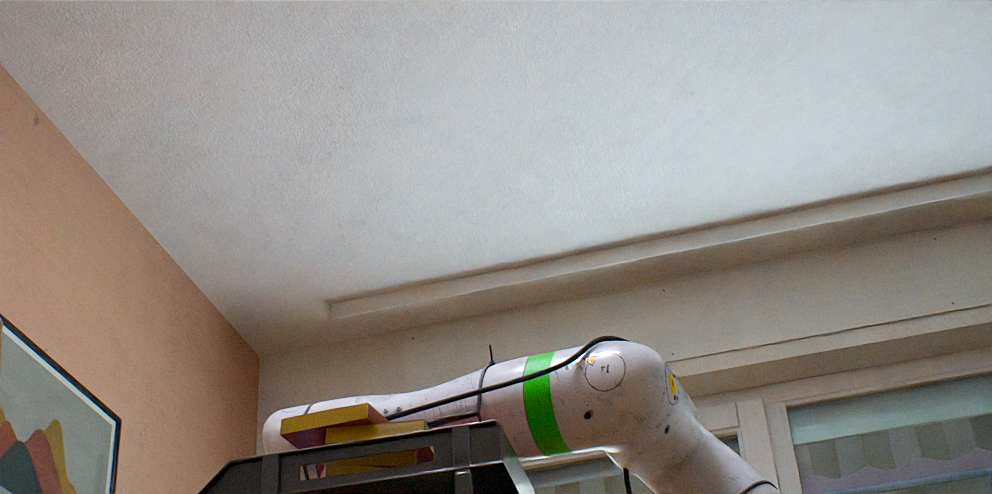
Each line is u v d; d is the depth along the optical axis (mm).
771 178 3495
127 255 3415
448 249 3691
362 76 3102
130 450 3233
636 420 1631
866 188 3551
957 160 3470
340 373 4007
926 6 3000
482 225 3606
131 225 3469
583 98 3201
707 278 3818
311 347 4083
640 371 1627
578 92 3183
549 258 3750
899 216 3663
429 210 3540
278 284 3794
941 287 3610
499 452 1449
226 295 3827
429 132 3278
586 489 4490
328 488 1467
